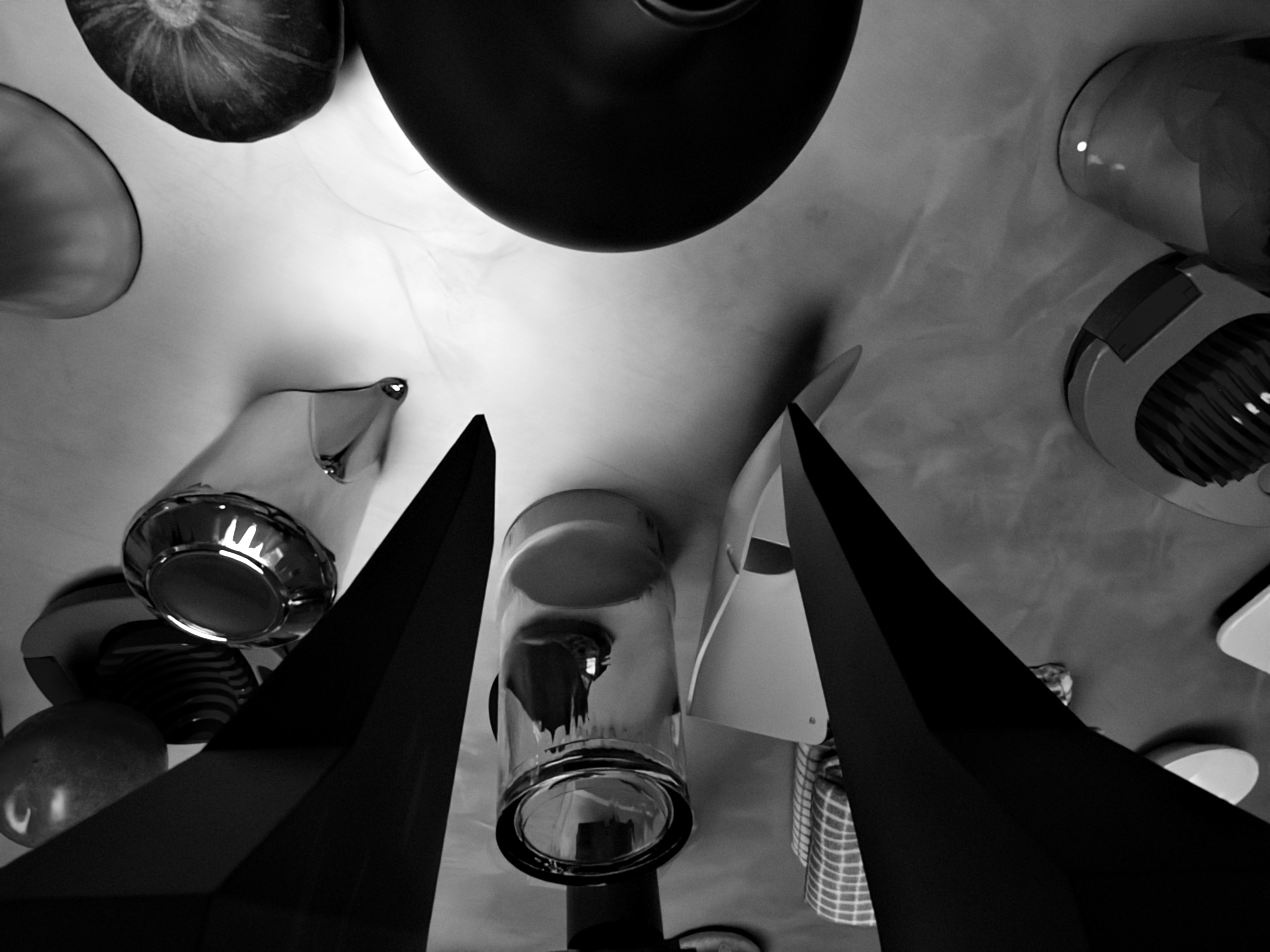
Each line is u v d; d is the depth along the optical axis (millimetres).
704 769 477
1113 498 384
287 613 253
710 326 312
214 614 252
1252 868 55
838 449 351
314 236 277
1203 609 437
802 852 495
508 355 310
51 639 345
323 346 301
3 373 295
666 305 305
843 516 98
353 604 90
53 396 302
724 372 324
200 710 377
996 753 71
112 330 289
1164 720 493
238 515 236
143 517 236
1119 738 500
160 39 192
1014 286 314
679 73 173
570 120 189
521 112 191
